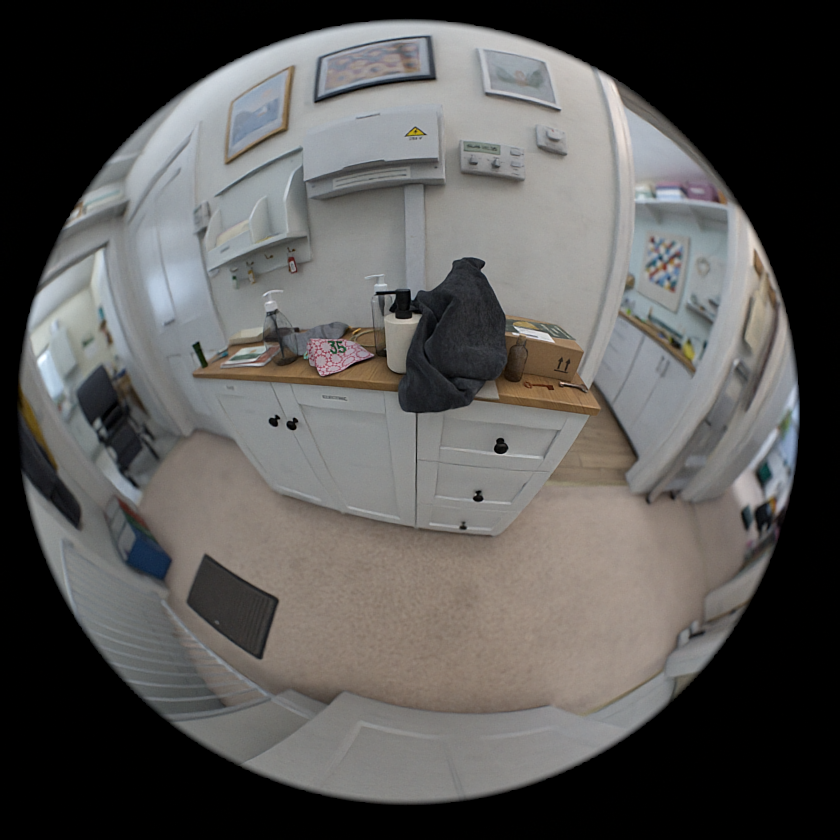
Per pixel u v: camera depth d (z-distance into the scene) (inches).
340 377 18.17
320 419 23.11
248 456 34.45
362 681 17.33
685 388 26.76
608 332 19.66
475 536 38.19
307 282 24.15
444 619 26.57
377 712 10.80
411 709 12.78
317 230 19.44
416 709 12.88
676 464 26.90
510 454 20.95
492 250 18.45
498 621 25.02
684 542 20.90
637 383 47.91
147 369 37.93
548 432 18.27
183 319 30.88
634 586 20.89
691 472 26.43
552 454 19.54
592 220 12.34
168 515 34.40
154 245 17.18
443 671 18.95
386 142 9.79
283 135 9.44
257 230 16.98
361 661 20.44
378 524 40.92
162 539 28.57
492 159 10.86
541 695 10.89
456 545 37.13
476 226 17.10
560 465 48.93
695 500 26.27
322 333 23.14
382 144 9.96
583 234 13.91
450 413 18.74
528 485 23.55
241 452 54.08
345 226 19.00
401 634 24.73
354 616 26.95
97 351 40.26
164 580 20.72
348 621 26.13
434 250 19.77
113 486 24.01
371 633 24.71
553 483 45.12
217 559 30.29
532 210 14.25
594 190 9.71
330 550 36.32
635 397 48.95
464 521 33.32
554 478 46.31
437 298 14.60
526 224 15.52
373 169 12.65
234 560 31.26
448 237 18.53
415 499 30.12
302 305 26.44
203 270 22.31
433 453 22.58
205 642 14.51
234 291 25.65
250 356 22.42
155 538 27.80
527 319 20.36
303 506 43.25
